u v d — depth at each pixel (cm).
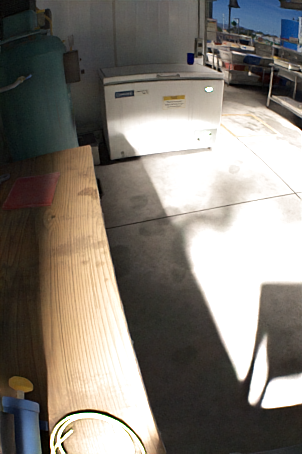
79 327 43.4
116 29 212.5
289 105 345.6
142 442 28.6
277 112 389.4
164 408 100.7
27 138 141.9
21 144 144.5
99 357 39.4
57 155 88.4
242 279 154.2
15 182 75.2
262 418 91.6
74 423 30.3
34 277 51.0
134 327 133.4
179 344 125.9
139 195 213.8
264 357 116.7
